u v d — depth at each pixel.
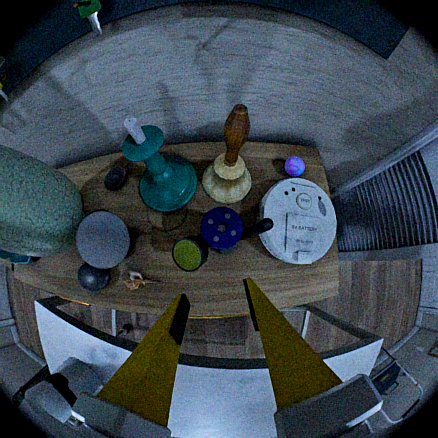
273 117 0.253
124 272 0.247
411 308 0.933
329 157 0.370
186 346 0.917
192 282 0.249
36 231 0.123
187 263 0.181
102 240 0.167
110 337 0.303
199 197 0.274
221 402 0.252
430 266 0.875
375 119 0.198
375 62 0.088
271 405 0.247
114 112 0.206
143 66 0.139
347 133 0.264
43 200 0.128
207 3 0.067
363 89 0.145
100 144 0.277
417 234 0.278
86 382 0.202
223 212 0.177
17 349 0.536
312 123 0.256
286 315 0.972
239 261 0.257
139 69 0.142
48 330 0.259
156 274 0.249
